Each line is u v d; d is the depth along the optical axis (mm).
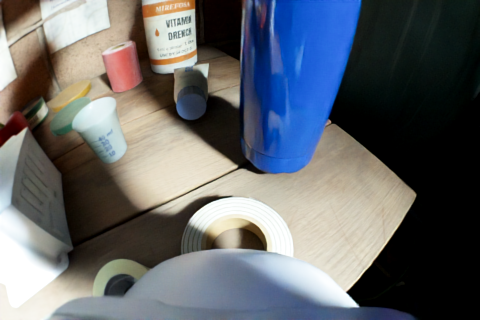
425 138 300
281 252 108
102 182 144
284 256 57
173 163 171
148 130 198
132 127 200
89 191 134
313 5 67
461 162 1598
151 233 122
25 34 108
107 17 245
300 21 73
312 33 77
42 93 224
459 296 607
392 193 168
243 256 50
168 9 217
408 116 270
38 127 184
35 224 58
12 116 99
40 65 185
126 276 87
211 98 251
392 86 252
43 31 146
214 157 181
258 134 132
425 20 158
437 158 1580
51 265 67
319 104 111
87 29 229
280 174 174
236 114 230
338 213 150
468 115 2409
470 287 623
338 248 129
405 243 488
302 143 133
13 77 130
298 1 67
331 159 192
